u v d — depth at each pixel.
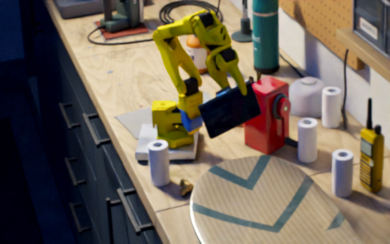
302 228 1.680
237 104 1.900
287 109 2.033
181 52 2.052
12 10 4.764
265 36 2.411
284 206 1.748
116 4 2.957
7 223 3.725
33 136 4.427
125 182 2.287
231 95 1.904
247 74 2.459
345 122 2.098
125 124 2.222
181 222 1.830
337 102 2.135
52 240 3.610
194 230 1.701
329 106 2.136
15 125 4.545
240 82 1.883
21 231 3.667
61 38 3.077
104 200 2.661
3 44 4.807
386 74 1.623
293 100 2.223
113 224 2.565
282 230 1.678
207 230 1.691
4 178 4.060
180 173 2.005
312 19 2.319
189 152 2.043
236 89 1.903
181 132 2.083
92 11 2.939
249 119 1.901
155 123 2.075
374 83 2.085
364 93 2.143
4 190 3.967
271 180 1.808
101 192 2.694
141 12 2.792
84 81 2.545
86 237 3.182
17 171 4.112
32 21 3.590
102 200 2.698
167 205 1.890
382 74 1.639
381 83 2.050
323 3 2.238
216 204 1.753
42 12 3.516
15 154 4.259
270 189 1.789
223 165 1.827
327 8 2.220
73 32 2.814
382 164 1.867
